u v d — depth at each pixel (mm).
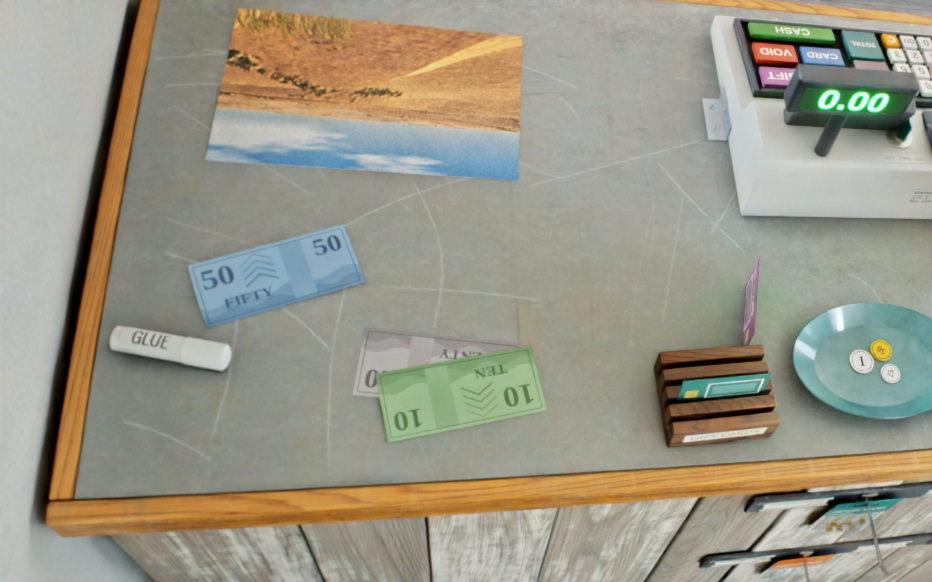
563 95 1119
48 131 807
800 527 1234
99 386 819
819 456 992
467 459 886
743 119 1092
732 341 1027
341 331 909
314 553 999
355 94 1037
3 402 716
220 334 873
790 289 1080
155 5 1018
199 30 1019
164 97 970
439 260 974
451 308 953
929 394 1053
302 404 866
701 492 961
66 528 771
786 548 1319
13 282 738
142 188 917
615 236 1048
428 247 977
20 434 746
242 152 966
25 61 758
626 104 1139
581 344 975
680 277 1047
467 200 1016
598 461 922
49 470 802
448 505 869
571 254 1021
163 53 993
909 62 1227
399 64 1072
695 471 946
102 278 864
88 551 888
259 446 837
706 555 1292
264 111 995
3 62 717
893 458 1015
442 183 1017
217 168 950
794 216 1125
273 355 879
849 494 1121
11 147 734
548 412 931
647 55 1185
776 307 1064
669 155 1121
